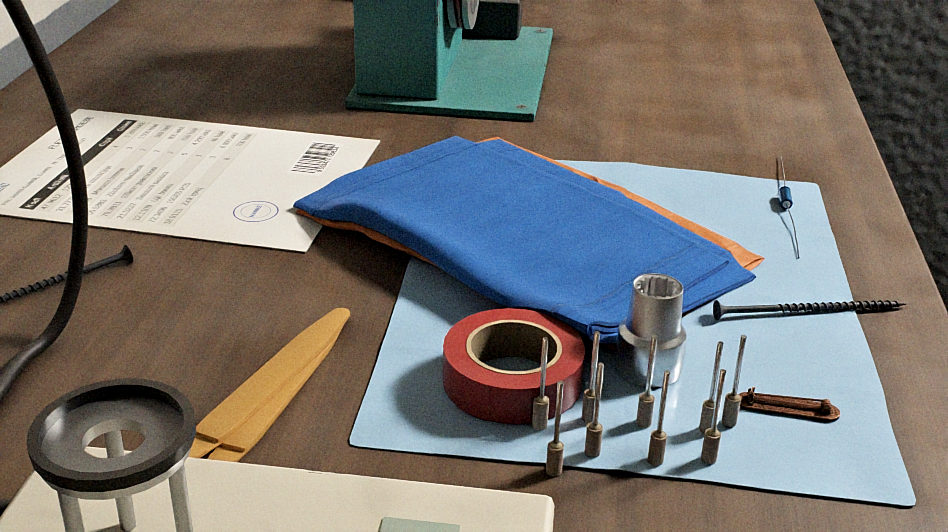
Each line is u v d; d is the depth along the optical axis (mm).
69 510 301
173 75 820
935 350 534
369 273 585
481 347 510
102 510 351
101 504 353
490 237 594
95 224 622
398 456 460
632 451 463
